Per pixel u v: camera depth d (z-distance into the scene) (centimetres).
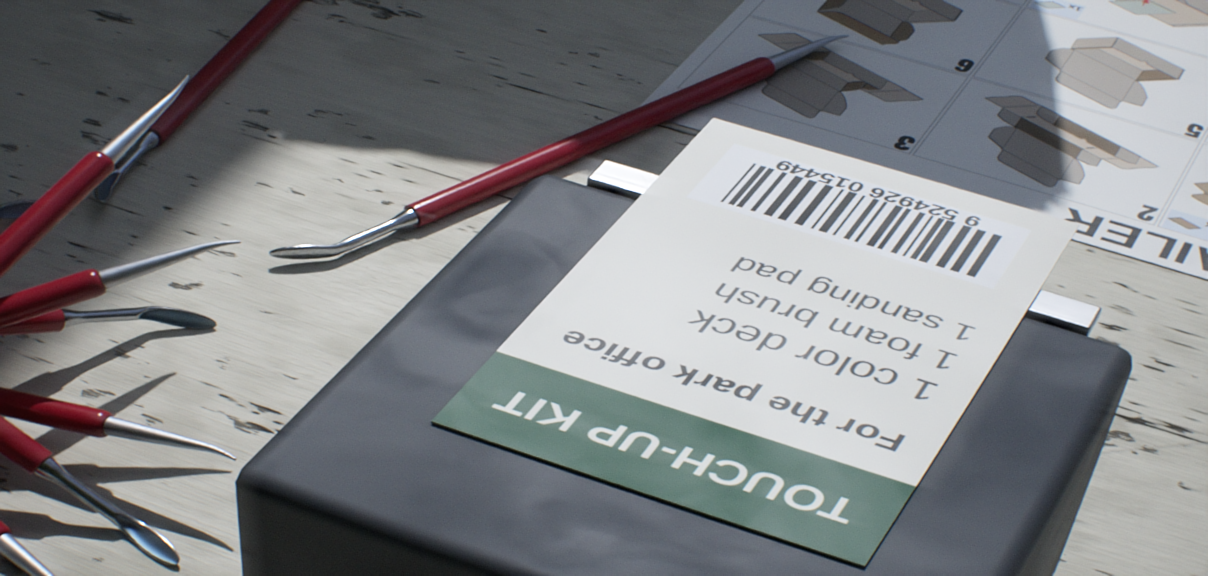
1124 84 61.3
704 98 58.6
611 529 36.4
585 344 40.0
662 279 41.7
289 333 50.7
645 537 36.3
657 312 40.9
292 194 54.9
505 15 62.1
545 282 41.5
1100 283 54.1
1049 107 60.1
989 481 37.9
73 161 55.4
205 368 49.5
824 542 36.4
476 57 60.3
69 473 46.5
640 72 60.2
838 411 39.0
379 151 56.5
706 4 63.3
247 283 52.0
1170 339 52.5
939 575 36.0
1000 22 63.5
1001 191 56.8
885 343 40.6
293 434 37.8
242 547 38.3
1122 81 61.4
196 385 49.0
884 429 38.7
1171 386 51.1
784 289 41.7
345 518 36.5
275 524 37.3
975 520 37.1
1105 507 47.7
